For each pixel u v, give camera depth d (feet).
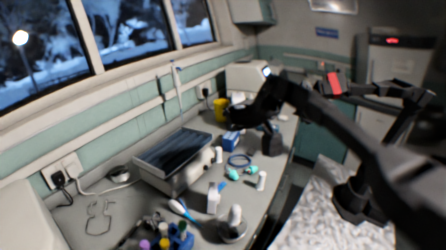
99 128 2.421
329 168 1.292
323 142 3.089
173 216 1.709
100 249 1.648
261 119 0.967
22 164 2.084
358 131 0.215
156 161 1.968
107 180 2.585
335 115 0.338
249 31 4.448
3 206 1.354
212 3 3.641
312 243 0.874
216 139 2.552
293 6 2.676
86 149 2.476
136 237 1.647
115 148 2.720
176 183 1.833
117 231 1.780
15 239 0.991
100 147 2.583
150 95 2.792
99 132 2.437
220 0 3.387
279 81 0.697
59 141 2.251
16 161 2.037
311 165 3.850
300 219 1.153
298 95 0.573
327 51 2.398
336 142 2.592
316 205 1.120
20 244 0.946
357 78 1.498
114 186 2.423
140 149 2.899
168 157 1.989
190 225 1.547
